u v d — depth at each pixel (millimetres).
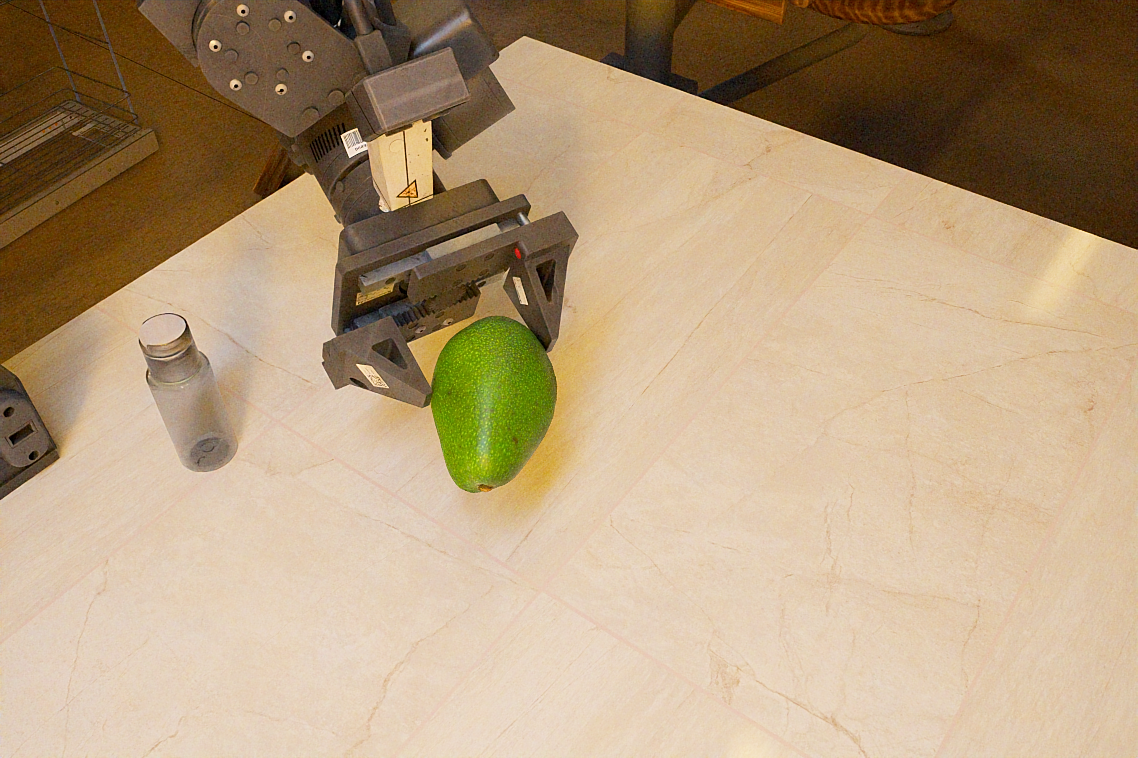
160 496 594
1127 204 2057
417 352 676
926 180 809
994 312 698
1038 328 687
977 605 537
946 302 706
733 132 861
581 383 655
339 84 494
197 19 460
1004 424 626
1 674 515
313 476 603
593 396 646
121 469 608
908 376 656
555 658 518
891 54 2498
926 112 2309
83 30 2627
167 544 570
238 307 710
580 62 947
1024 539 566
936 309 701
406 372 500
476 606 540
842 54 2500
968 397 643
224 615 537
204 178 2153
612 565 557
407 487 596
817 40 1814
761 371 661
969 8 2665
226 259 747
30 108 2359
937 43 2534
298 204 794
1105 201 2065
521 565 558
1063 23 2602
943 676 509
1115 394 643
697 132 861
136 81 2441
